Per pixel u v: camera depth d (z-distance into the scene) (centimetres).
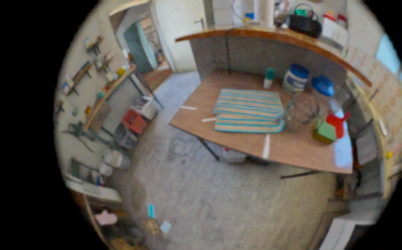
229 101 37.7
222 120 33.3
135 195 63.7
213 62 55.6
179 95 156.8
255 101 37.0
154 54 249.1
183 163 93.4
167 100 153.1
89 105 40.0
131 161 90.6
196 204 69.0
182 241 39.9
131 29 111.6
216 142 30.0
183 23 108.9
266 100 37.1
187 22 108.3
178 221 55.6
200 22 110.8
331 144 25.0
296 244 28.7
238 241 44.3
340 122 25.0
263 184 78.0
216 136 31.2
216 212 64.8
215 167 90.7
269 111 34.0
